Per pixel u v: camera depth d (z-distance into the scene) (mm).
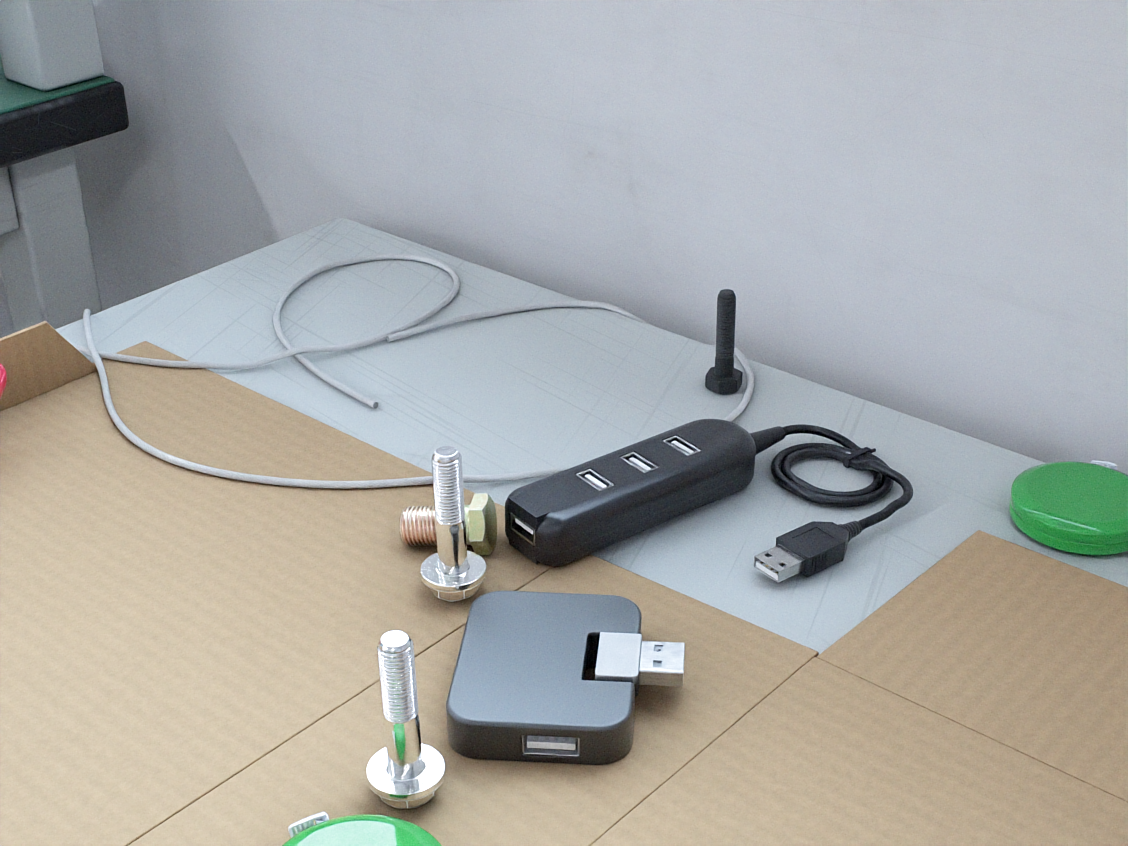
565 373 689
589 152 757
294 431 643
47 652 520
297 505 595
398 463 620
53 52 872
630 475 573
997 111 610
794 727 482
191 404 664
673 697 495
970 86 613
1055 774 462
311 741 480
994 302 643
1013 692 494
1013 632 520
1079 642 514
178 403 665
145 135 999
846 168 665
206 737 482
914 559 563
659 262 755
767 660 510
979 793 456
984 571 549
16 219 916
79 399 670
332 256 803
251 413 657
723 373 668
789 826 446
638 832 445
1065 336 628
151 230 1037
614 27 718
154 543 574
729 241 722
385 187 865
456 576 537
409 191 854
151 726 487
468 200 826
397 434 646
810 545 555
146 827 449
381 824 430
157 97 974
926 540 573
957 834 442
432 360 702
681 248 742
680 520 587
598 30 724
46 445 637
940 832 443
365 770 468
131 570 560
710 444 593
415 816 451
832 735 478
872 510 591
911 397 689
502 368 694
